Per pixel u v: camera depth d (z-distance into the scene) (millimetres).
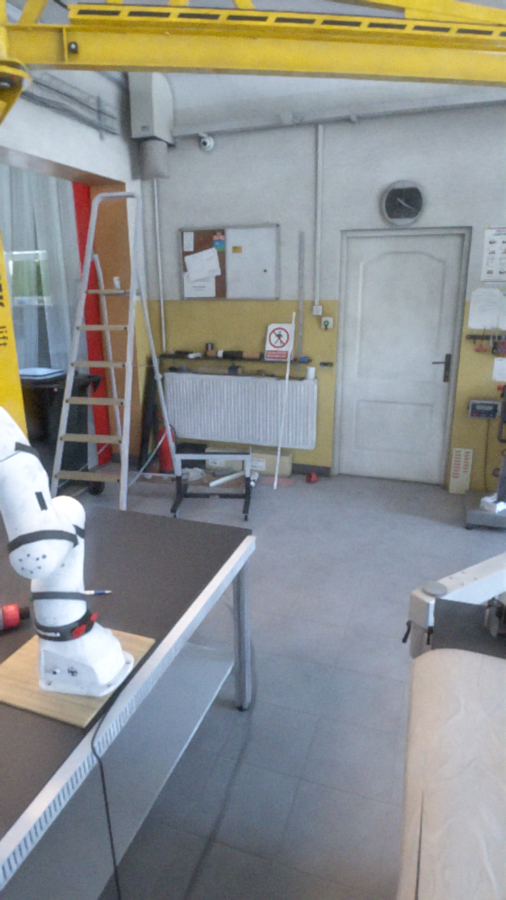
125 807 1503
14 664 1251
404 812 888
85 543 1865
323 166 4087
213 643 2580
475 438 4286
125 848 1390
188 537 1906
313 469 4819
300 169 4147
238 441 4848
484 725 990
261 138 4176
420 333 4286
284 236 4333
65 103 3583
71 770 986
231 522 3898
